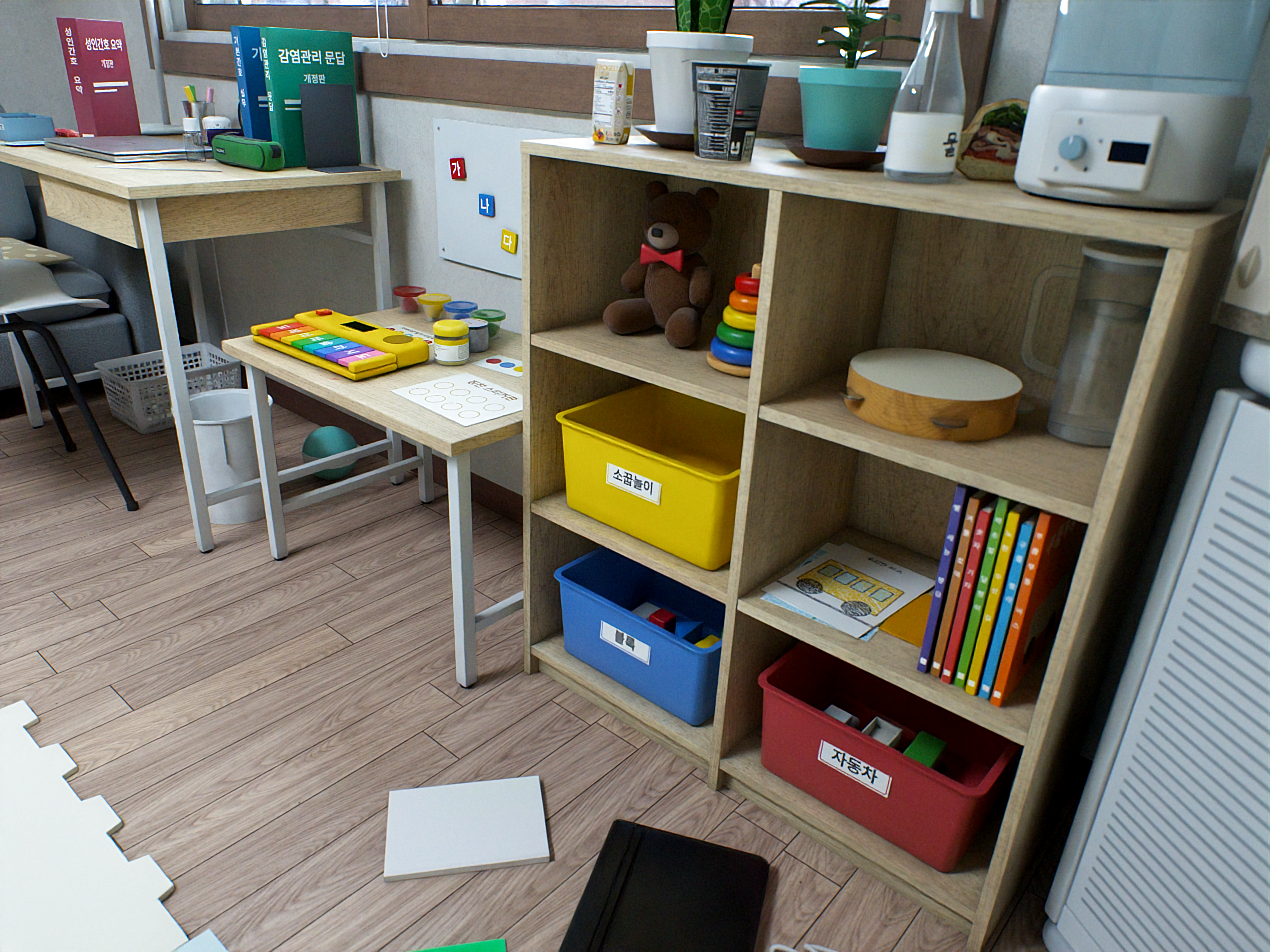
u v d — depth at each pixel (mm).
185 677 1491
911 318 1220
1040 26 1077
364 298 2178
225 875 1142
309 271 2305
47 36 2879
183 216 1650
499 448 2001
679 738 1335
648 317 1303
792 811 1225
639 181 1368
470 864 1163
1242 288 770
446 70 1738
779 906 1140
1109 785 972
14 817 1197
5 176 2625
